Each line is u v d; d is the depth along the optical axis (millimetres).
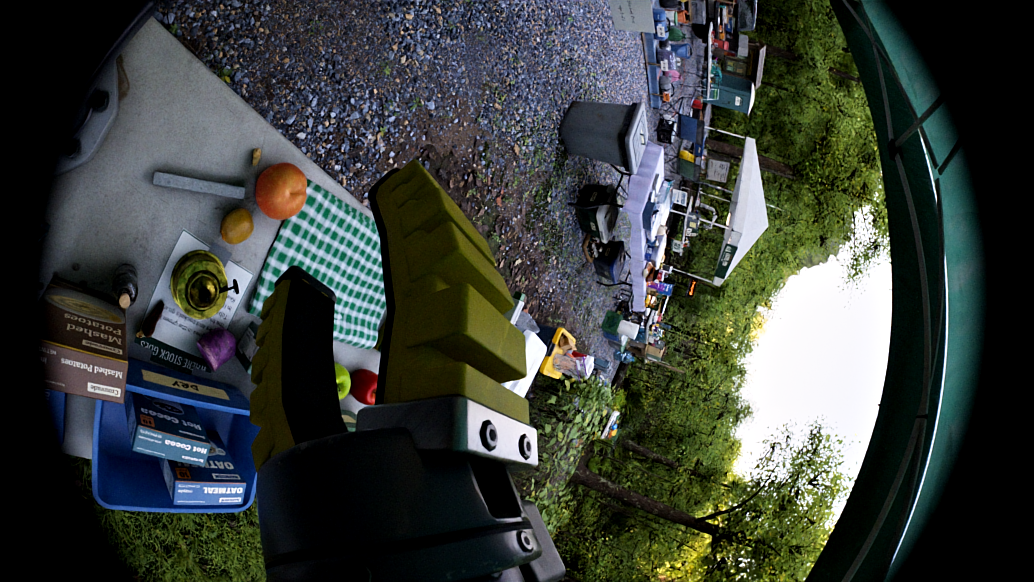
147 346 311
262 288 471
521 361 70
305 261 539
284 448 63
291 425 67
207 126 314
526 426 61
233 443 453
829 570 376
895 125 607
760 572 5514
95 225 209
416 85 1419
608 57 3047
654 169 2799
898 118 603
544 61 2171
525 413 65
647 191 2750
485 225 2273
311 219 522
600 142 2565
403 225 77
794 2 10448
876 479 404
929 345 377
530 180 2493
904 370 450
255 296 462
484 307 62
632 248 3274
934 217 484
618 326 6069
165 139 266
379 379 60
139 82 199
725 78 10479
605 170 3890
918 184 530
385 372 60
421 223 74
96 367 156
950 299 407
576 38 2424
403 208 82
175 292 326
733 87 10218
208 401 351
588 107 2606
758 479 9402
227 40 652
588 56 2683
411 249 71
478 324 58
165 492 290
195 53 578
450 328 55
